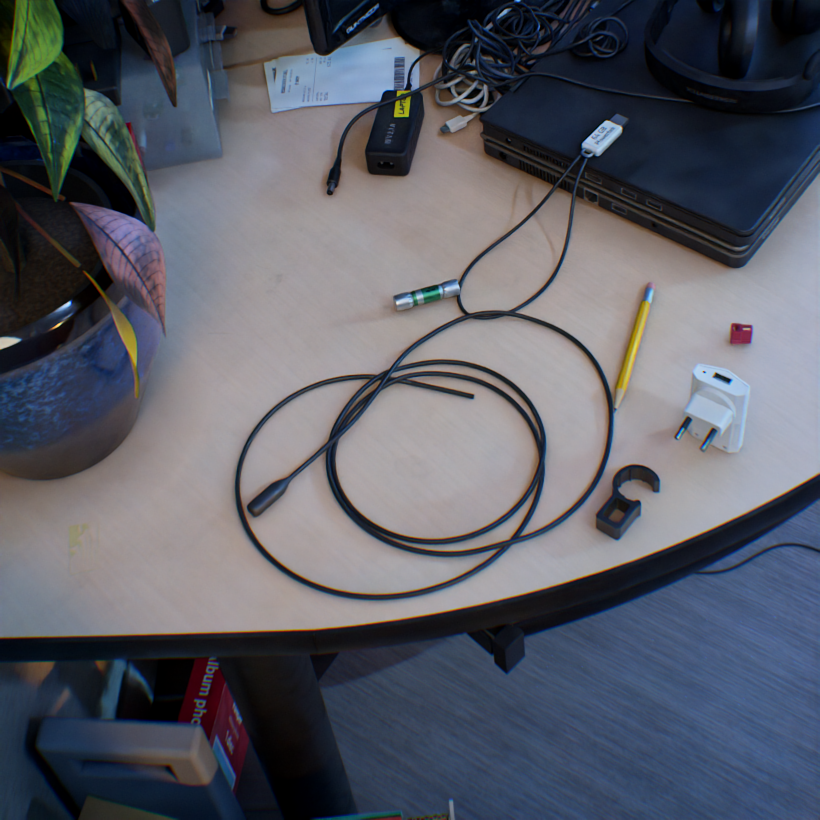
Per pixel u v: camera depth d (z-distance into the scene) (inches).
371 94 50.10
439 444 38.76
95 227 32.29
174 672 66.44
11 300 35.49
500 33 51.06
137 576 36.58
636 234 43.87
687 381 39.49
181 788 50.02
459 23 51.85
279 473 38.56
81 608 36.02
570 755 61.53
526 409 39.34
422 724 63.28
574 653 65.10
